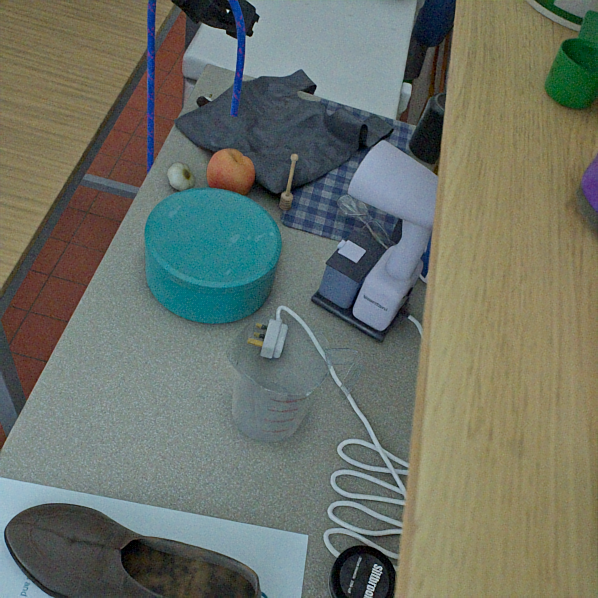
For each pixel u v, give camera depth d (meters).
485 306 0.345
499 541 0.269
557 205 0.409
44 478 0.764
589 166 0.399
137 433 0.820
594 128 0.471
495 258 0.369
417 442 0.295
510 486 0.285
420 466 0.282
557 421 0.311
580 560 0.272
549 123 0.462
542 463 0.296
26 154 1.006
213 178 1.046
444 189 0.396
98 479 0.776
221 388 0.883
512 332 0.339
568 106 0.478
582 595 0.263
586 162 0.444
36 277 2.008
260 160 1.102
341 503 0.818
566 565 0.270
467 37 0.509
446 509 0.273
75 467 0.779
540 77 0.497
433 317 0.334
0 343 0.902
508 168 0.421
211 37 1.445
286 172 1.107
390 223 1.139
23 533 0.688
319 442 0.867
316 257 1.059
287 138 1.212
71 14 1.239
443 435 0.293
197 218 0.933
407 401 0.935
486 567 0.262
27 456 0.774
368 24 1.622
